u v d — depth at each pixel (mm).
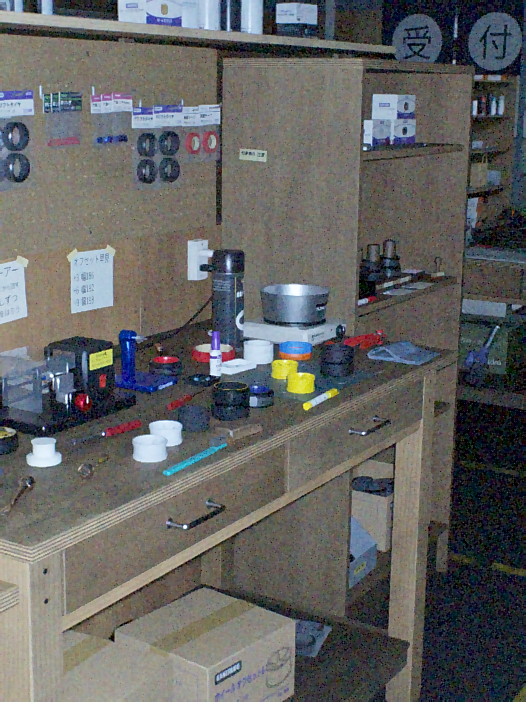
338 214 2555
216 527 1769
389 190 3159
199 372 2214
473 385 4382
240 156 2662
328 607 2759
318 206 2578
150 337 2521
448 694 2618
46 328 2253
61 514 1466
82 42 2236
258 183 2650
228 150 2677
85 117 2271
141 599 2645
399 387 2202
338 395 2061
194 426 1825
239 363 2281
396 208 3157
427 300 3158
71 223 2276
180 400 1971
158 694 1944
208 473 1667
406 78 3074
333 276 2590
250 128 2635
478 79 10371
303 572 2780
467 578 3247
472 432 4648
